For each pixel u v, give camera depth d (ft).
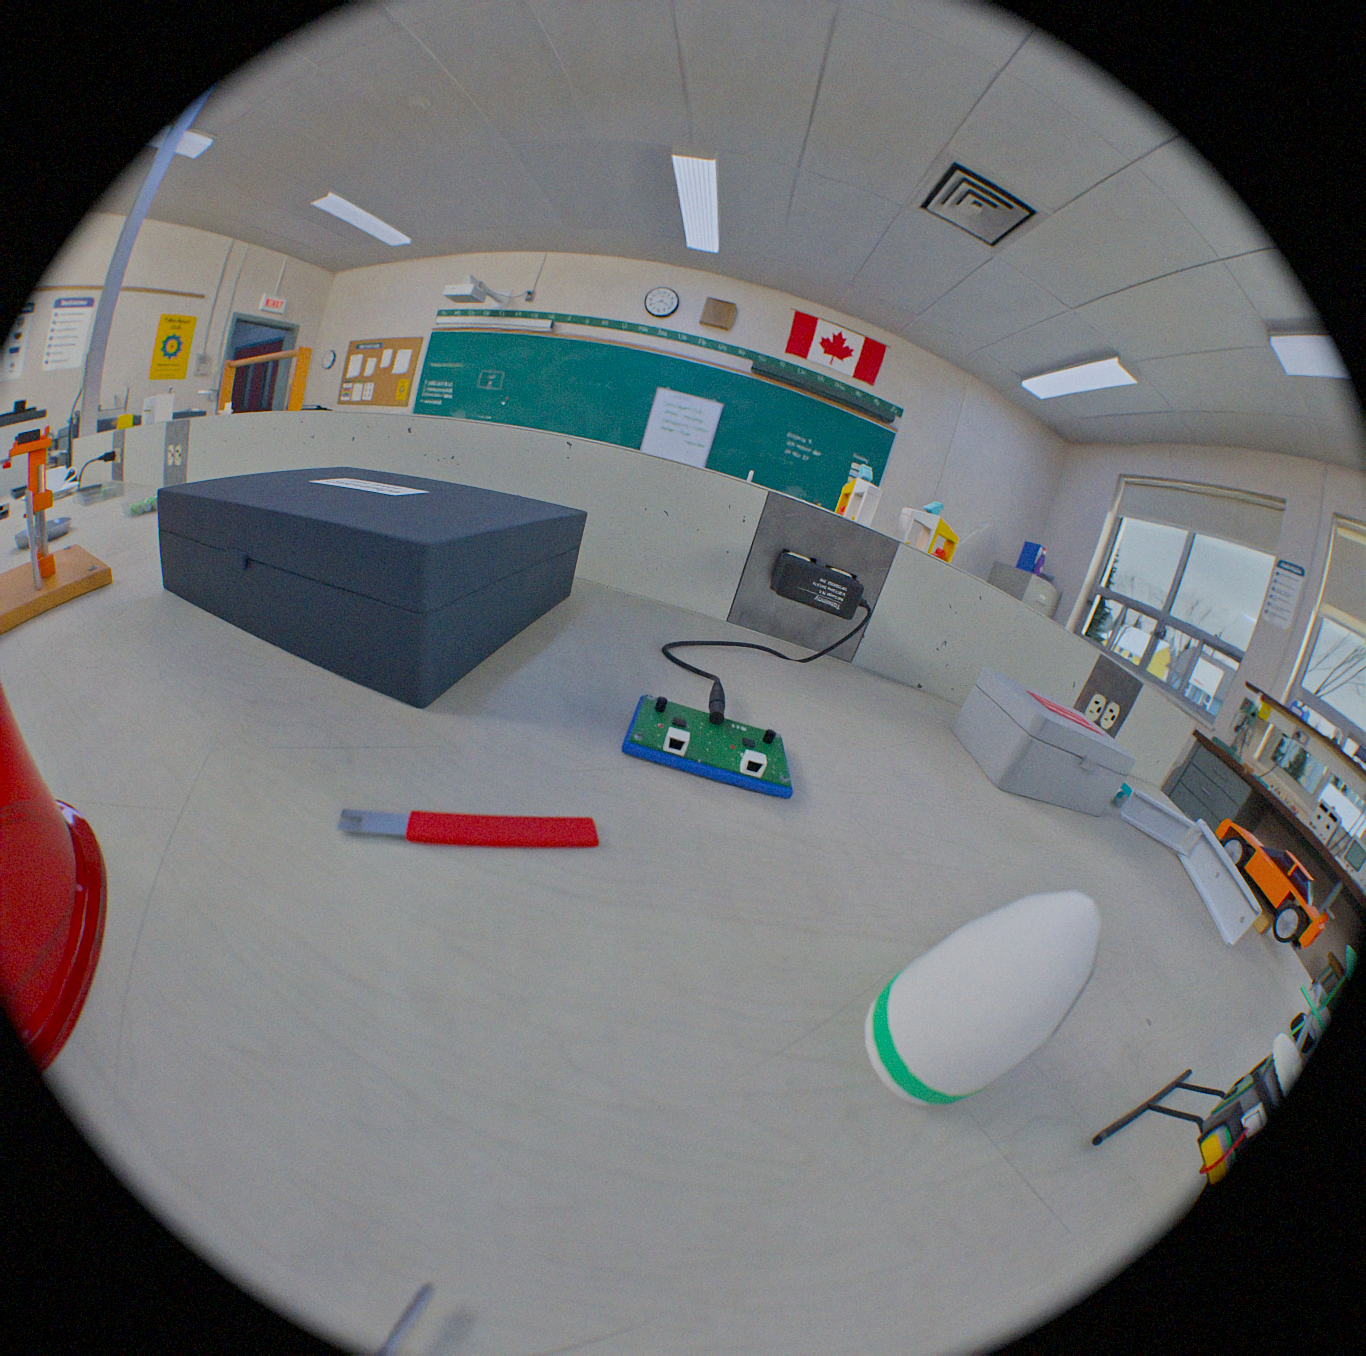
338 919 0.240
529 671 0.674
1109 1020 0.245
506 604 0.679
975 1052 0.176
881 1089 0.219
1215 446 3.681
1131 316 2.982
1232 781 2.715
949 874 0.482
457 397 11.385
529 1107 0.177
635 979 0.289
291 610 0.467
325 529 0.414
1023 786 0.741
